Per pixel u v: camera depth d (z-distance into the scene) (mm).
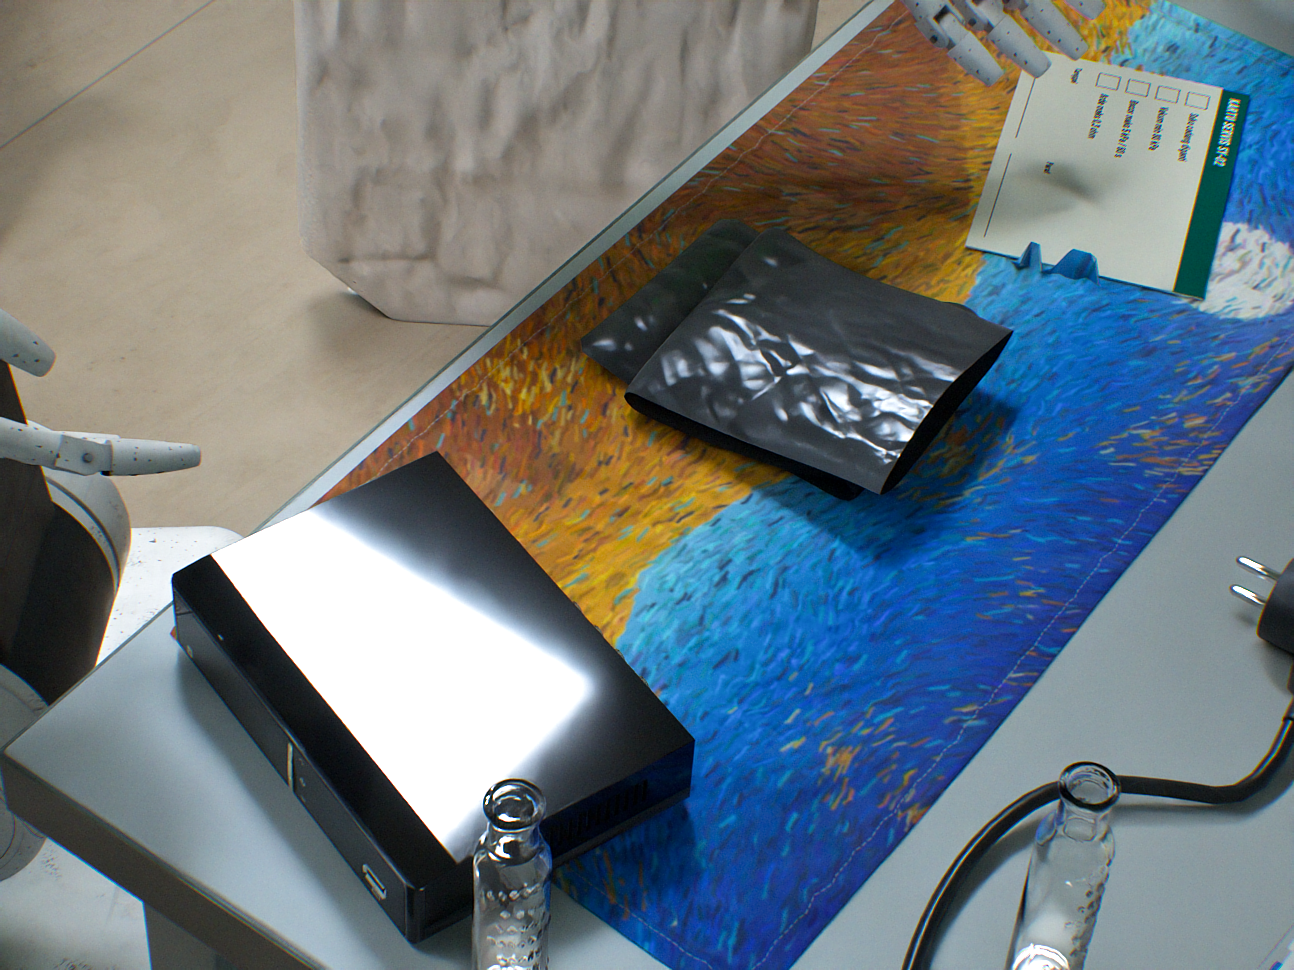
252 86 2681
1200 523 1182
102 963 1664
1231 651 1136
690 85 2281
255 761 1075
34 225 2536
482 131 2321
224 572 1085
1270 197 1323
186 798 1062
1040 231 1296
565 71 2271
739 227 1281
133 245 2525
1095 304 1266
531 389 1215
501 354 1228
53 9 2744
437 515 1110
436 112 2308
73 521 1484
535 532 1160
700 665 1117
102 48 2708
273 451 2364
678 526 1166
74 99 2656
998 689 1116
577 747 1037
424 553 1096
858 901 1046
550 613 1079
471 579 1089
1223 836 1074
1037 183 1319
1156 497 1190
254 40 2727
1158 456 1206
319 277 2509
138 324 2458
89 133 2624
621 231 1287
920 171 1324
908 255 1284
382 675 1055
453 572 1091
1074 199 1312
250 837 1052
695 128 2310
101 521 1505
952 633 1134
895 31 1394
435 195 2371
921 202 1309
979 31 1287
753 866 1053
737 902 1042
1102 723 1108
